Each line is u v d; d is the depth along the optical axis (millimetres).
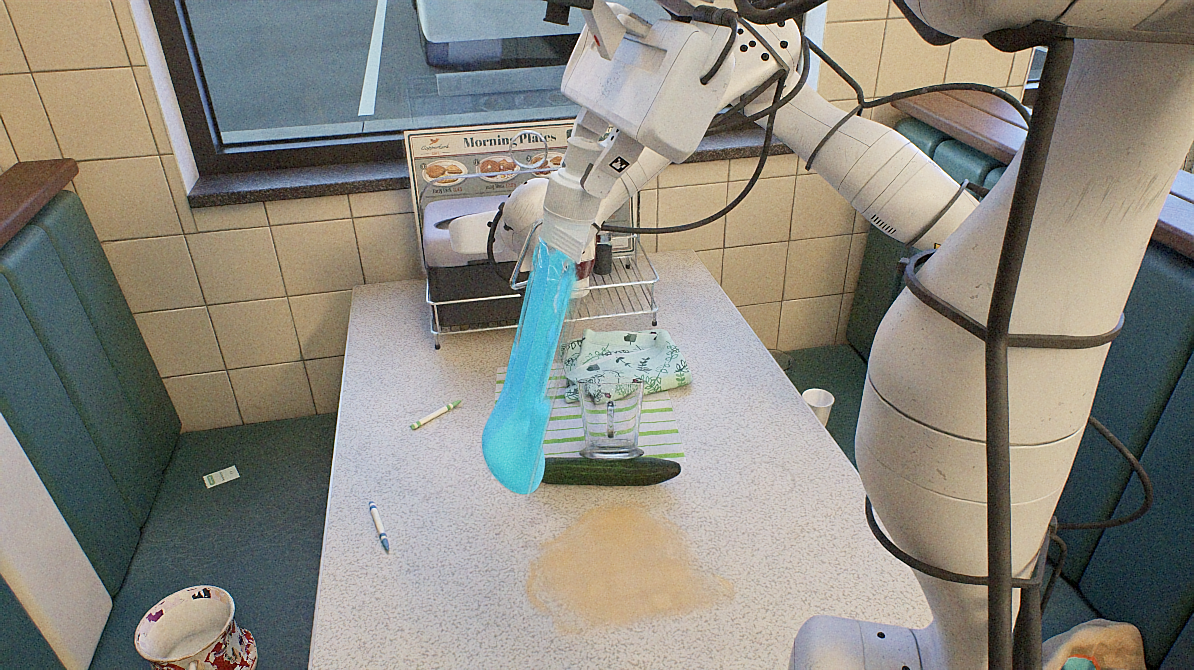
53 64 1317
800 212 1756
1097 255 291
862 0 1545
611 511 1023
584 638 859
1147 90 272
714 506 1028
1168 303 1053
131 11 1300
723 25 461
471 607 897
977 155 1426
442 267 1304
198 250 1522
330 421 1675
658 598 902
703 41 457
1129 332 1116
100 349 1356
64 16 1286
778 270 1821
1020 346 297
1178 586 1068
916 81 1655
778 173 1696
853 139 880
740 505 1028
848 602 893
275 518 1432
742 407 1209
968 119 1444
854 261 1853
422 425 1186
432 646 854
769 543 971
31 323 1179
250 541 1385
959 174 1447
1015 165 326
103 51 1322
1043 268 300
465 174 1389
